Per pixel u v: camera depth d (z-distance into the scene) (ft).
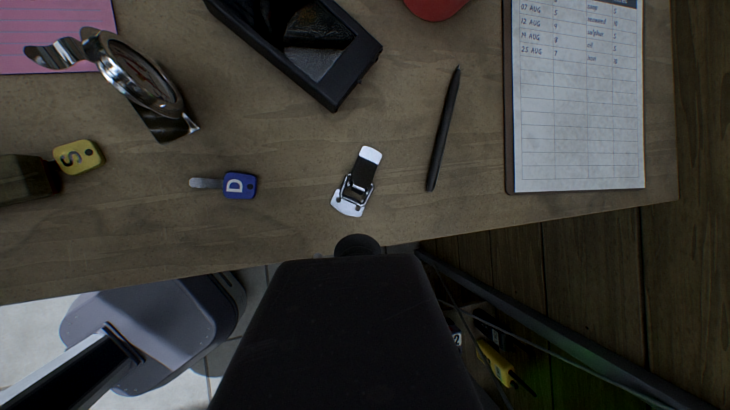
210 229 0.632
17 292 0.544
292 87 0.674
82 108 0.566
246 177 0.635
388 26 0.736
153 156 0.600
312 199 0.691
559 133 0.875
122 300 2.330
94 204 0.574
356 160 0.710
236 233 0.647
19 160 0.483
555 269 1.695
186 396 3.225
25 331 2.829
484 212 0.825
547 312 1.798
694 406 1.042
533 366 1.970
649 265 1.206
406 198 0.758
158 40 0.599
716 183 0.978
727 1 0.910
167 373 2.429
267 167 0.662
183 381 3.215
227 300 2.738
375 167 0.721
